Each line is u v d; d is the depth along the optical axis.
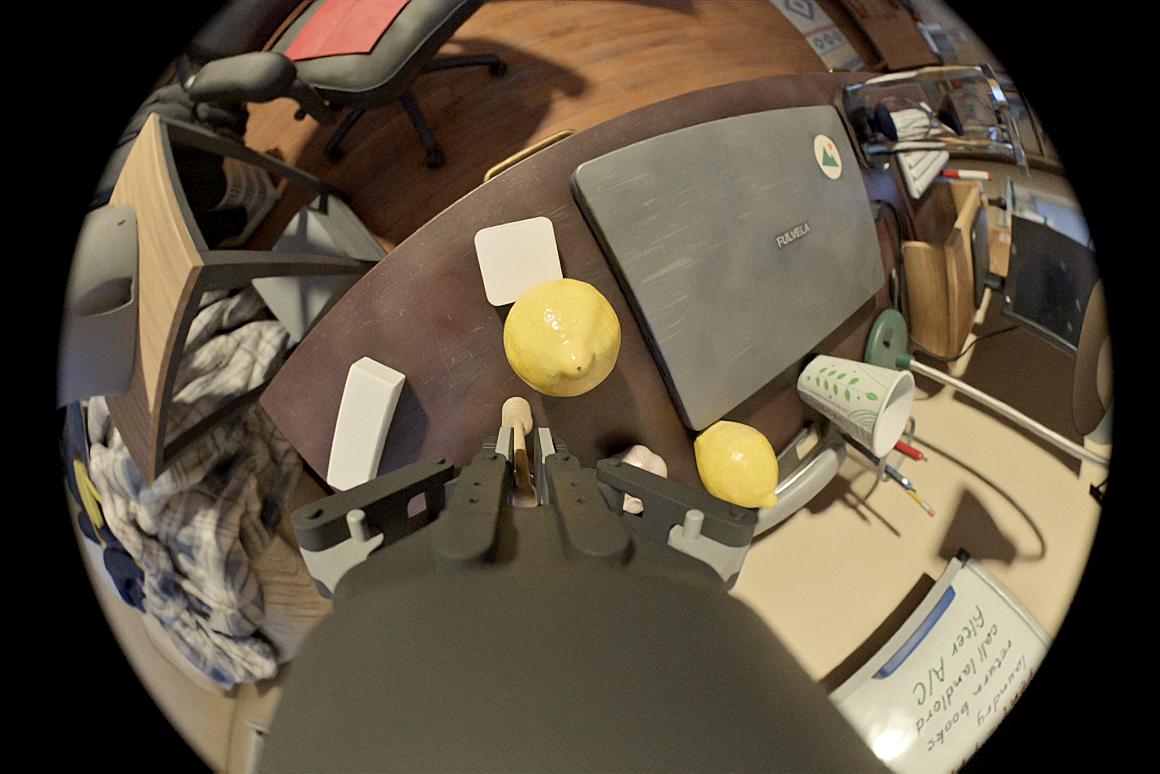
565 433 0.247
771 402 0.289
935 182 0.266
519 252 0.182
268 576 0.426
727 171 0.183
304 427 0.193
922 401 0.359
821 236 0.217
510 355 0.162
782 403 0.294
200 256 0.124
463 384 0.216
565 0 0.579
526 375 0.160
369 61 0.267
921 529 0.242
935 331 0.285
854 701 0.146
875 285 0.253
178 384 0.319
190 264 0.111
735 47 0.743
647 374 0.247
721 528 0.078
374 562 0.051
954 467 0.249
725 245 0.202
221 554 0.301
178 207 0.090
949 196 0.288
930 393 0.353
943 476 0.258
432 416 0.218
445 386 0.213
